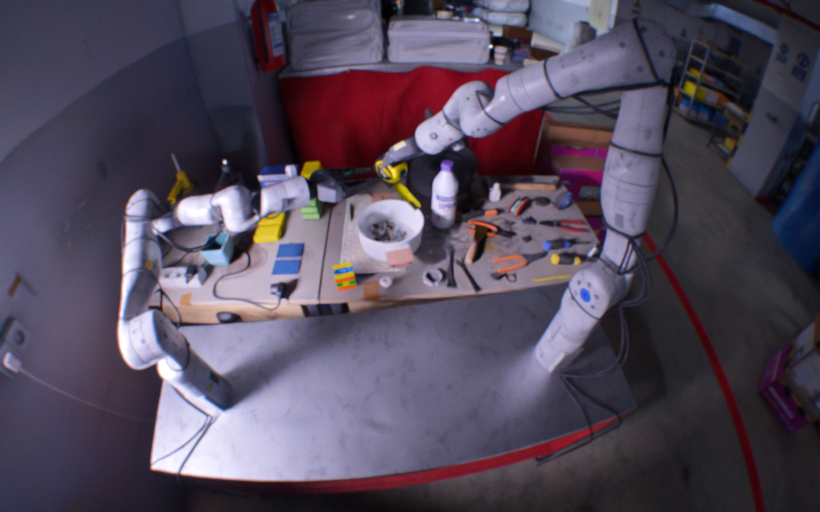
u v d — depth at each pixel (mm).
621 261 478
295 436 635
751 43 4375
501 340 802
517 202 1193
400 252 944
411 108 2066
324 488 972
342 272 927
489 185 1270
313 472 582
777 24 2021
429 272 993
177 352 496
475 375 740
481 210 1163
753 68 4672
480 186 1304
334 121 2097
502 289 955
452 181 1003
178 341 514
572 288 580
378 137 2164
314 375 740
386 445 630
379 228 1118
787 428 928
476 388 717
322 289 957
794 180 2343
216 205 669
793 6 1034
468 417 670
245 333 812
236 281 975
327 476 578
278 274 993
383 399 703
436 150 688
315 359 769
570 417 651
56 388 503
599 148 1683
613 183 429
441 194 1024
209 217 673
